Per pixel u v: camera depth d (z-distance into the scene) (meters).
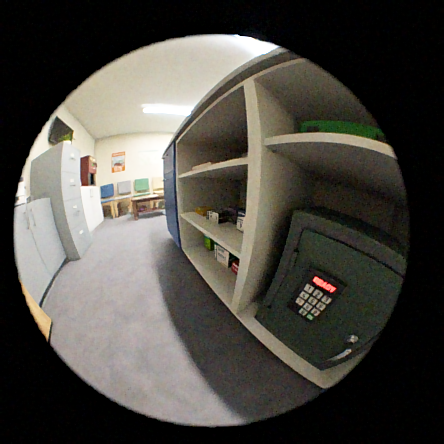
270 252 0.350
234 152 0.849
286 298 0.247
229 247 0.383
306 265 0.198
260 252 0.311
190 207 0.833
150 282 0.677
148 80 0.509
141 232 1.466
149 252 1.019
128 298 0.521
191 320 0.461
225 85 0.153
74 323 0.200
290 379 0.118
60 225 0.524
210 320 0.465
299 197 0.362
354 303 0.083
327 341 0.109
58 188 0.414
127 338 0.296
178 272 0.795
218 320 0.465
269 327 0.303
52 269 0.331
